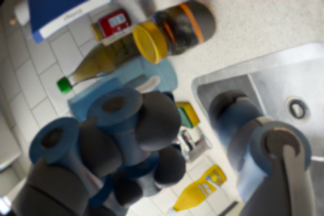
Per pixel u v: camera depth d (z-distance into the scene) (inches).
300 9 3.99
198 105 16.36
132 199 2.80
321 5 3.01
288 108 14.34
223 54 9.66
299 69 10.99
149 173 2.82
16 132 15.98
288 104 14.08
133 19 16.66
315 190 10.24
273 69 13.68
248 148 2.06
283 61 6.27
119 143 2.22
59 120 2.21
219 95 3.21
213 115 3.13
